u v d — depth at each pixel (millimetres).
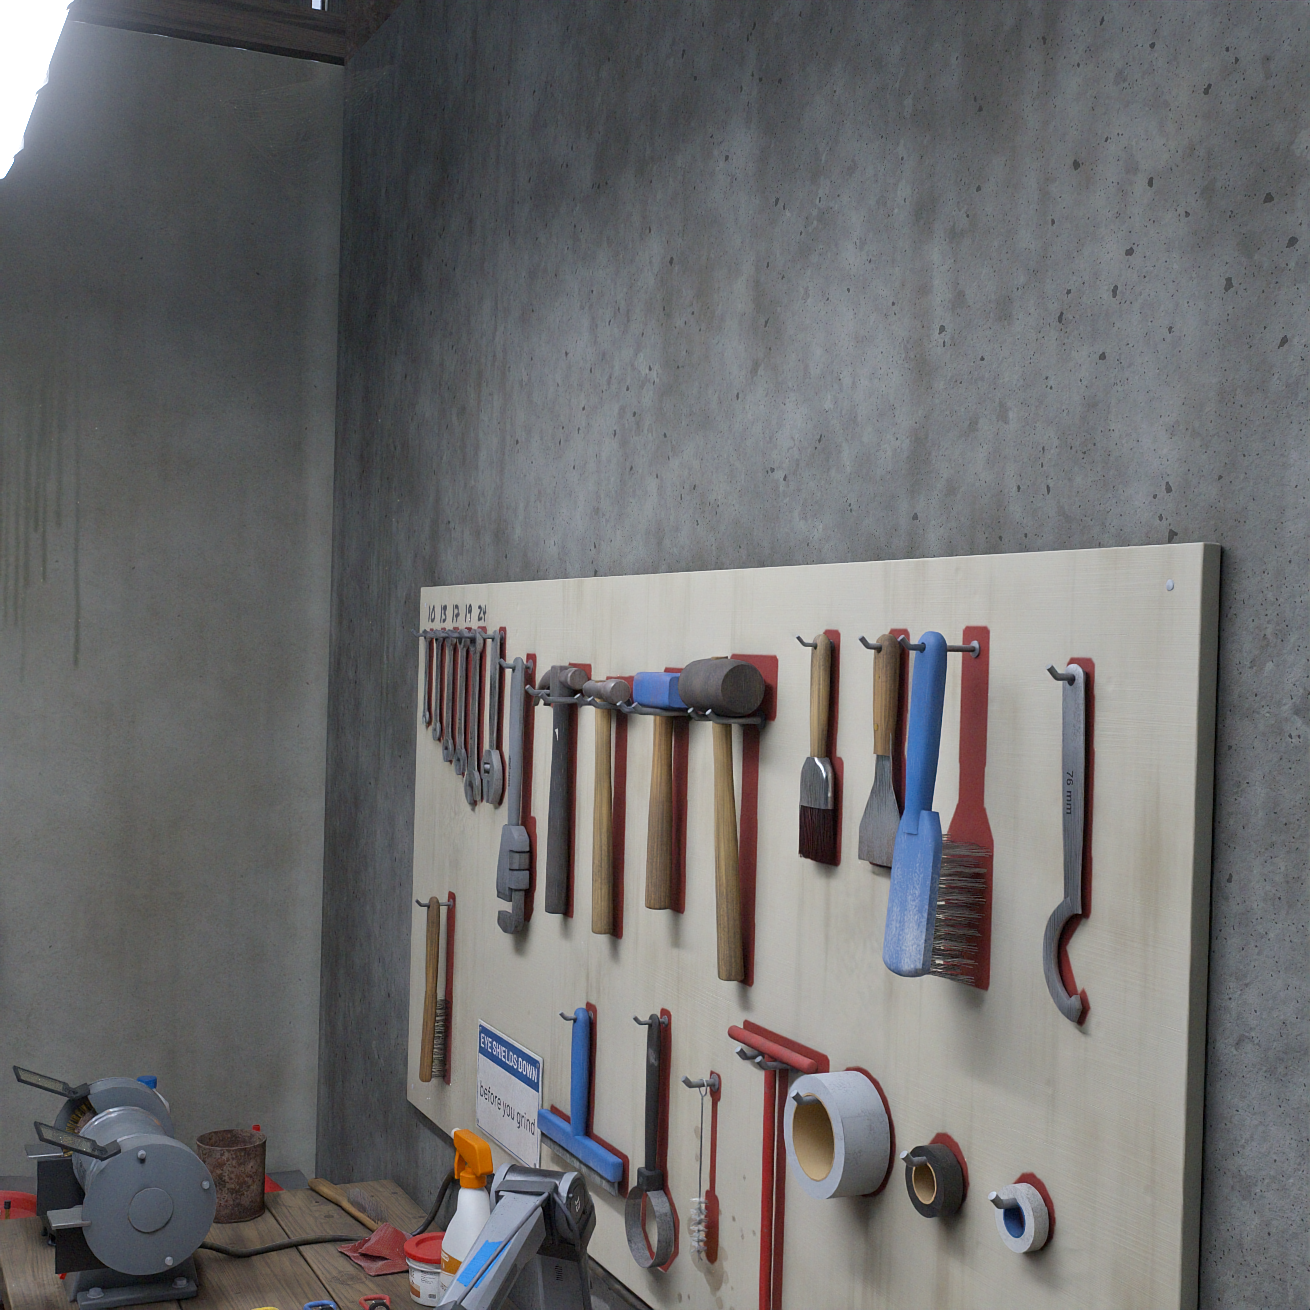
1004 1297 1433
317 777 3554
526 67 2581
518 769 2432
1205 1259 1253
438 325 2940
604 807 2139
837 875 1688
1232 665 1242
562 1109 2310
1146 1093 1284
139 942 3413
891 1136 1591
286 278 3508
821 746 1693
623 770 2153
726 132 1983
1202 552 1244
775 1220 1782
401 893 3060
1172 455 1303
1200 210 1282
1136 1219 1291
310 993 3556
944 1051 1518
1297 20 1199
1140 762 1298
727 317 1970
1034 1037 1405
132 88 3377
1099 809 1339
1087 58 1403
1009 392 1488
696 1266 1943
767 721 1822
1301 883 1179
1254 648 1223
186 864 3448
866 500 1693
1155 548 1288
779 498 1851
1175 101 1308
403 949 3042
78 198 3339
